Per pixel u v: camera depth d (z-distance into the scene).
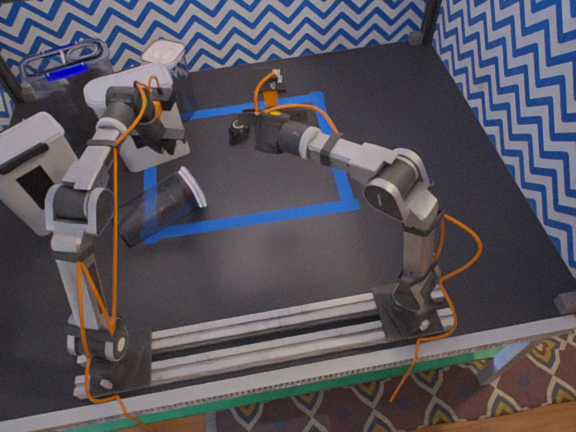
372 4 1.518
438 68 1.556
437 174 1.282
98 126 0.830
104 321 0.829
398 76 1.542
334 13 1.521
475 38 1.340
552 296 1.052
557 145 1.059
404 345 1.005
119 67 1.548
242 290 1.099
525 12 1.094
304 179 1.295
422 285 0.861
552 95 1.048
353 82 1.534
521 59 1.140
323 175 1.300
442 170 1.290
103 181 0.779
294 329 1.032
